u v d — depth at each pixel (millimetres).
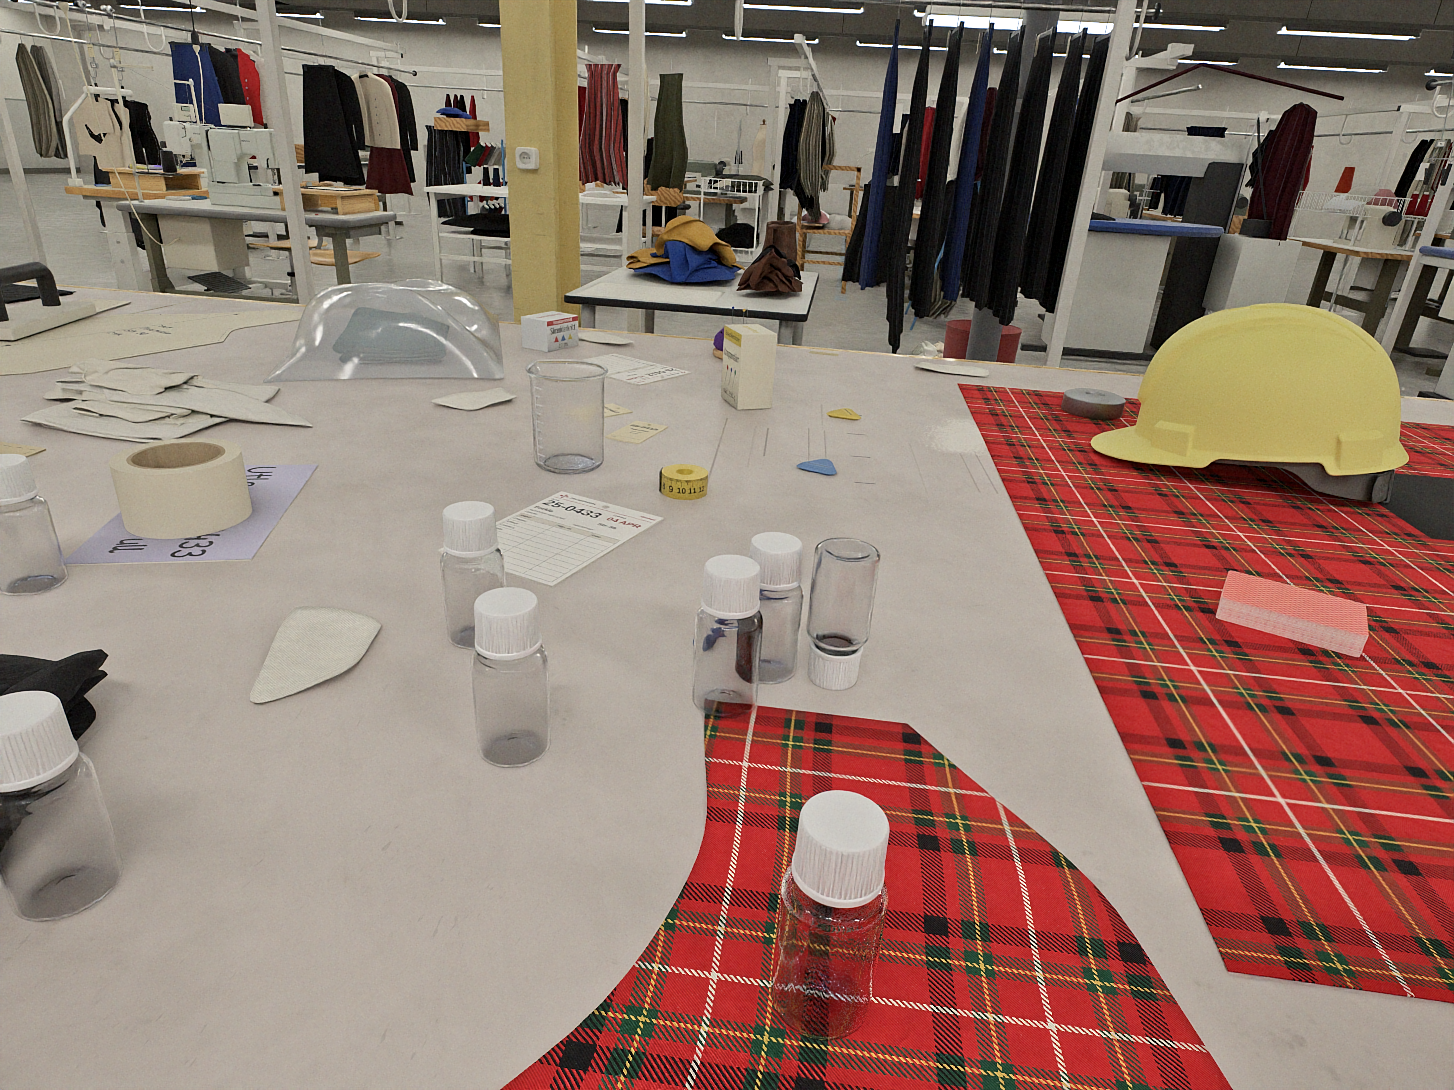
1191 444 870
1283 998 333
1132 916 366
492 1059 293
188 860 364
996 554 699
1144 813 425
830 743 459
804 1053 300
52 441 810
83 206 11565
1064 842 404
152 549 618
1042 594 638
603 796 414
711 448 904
